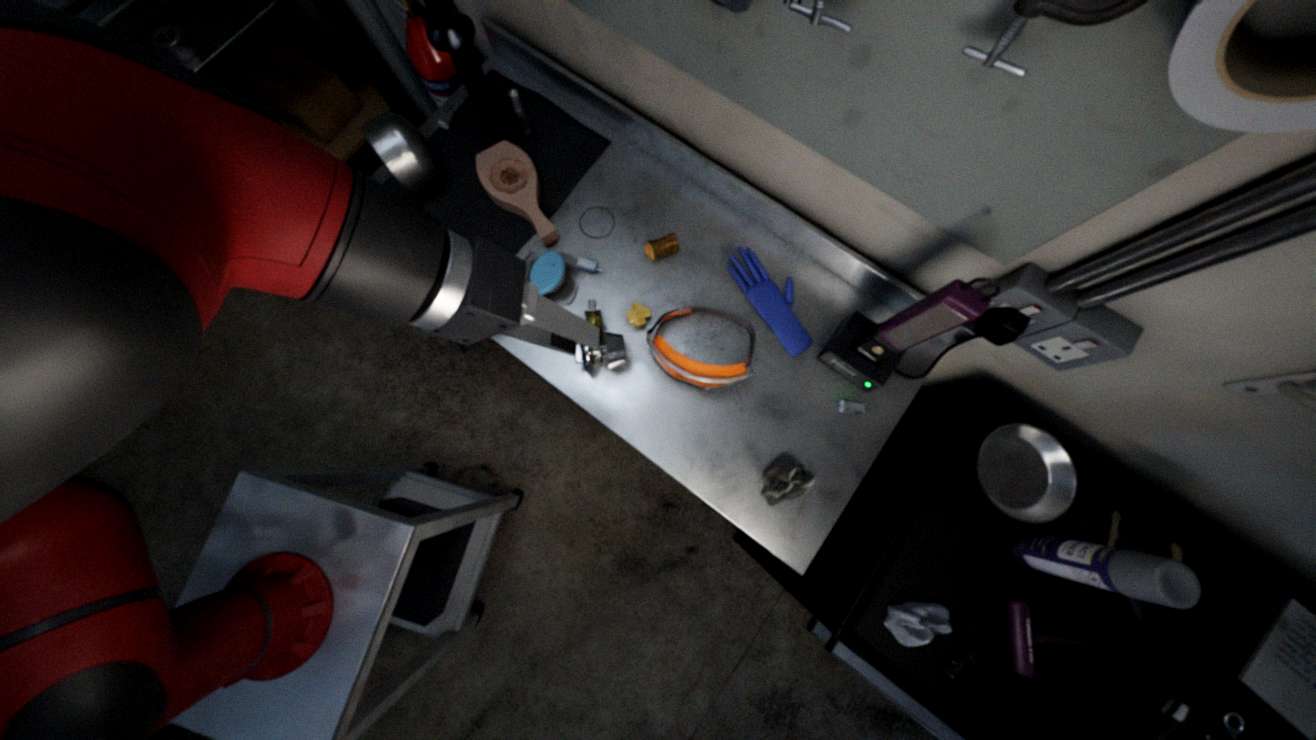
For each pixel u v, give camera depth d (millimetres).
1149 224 395
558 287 699
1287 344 405
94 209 115
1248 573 601
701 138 675
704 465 638
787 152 591
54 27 144
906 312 504
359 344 1578
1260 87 236
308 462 1488
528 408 1524
